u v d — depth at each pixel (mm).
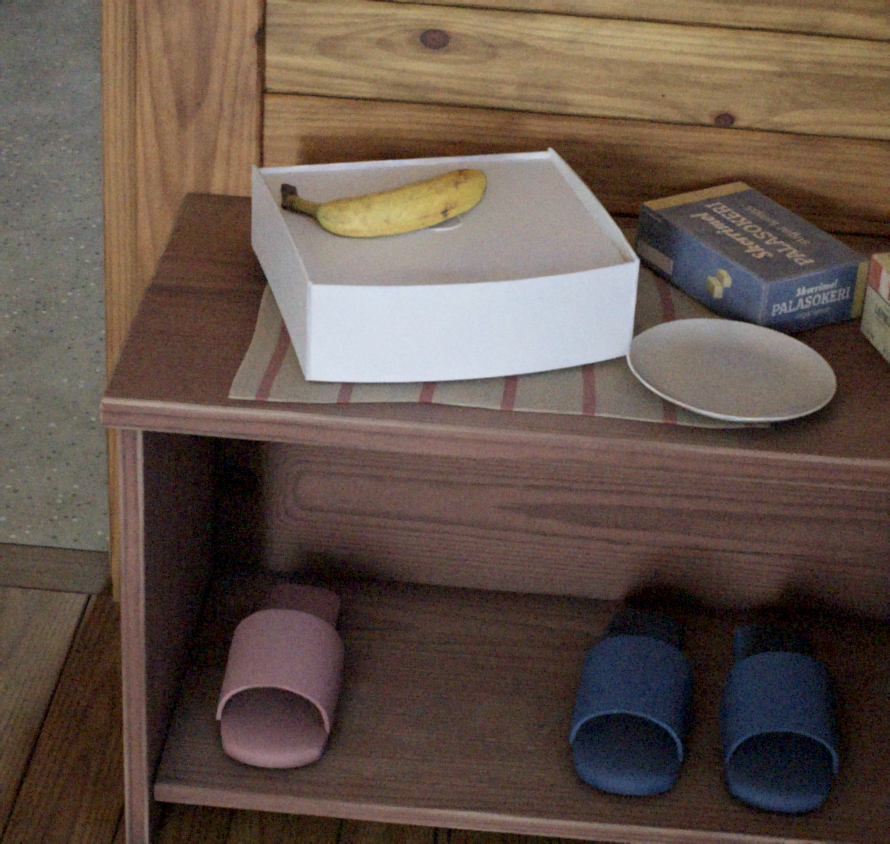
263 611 2061
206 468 2145
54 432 2609
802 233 1937
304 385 1768
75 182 3222
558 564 2231
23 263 2987
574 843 2026
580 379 1801
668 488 2182
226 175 2066
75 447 2582
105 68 2045
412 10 1999
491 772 1997
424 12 2000
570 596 2247
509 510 2206
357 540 2234
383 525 2224
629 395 1782
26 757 2090
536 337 1781
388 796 1960
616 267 1782
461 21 2001
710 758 2030
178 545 2006
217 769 1979
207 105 2036
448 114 2043
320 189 1906
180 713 2046
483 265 1793
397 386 1773
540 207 1895
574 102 2029
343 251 1804
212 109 2037
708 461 1722
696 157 2045
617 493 2188
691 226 1934
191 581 2105
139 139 2056
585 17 1995
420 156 2064
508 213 1881
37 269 2973
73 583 2343
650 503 2191
